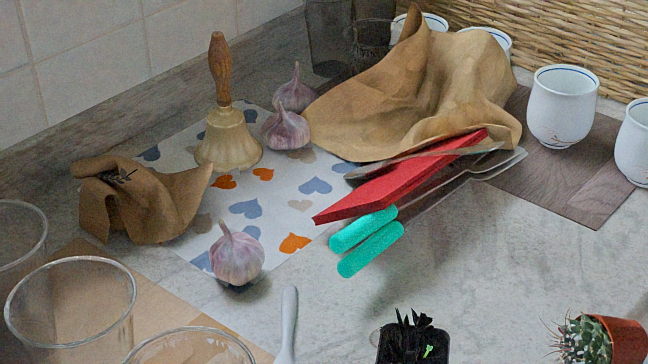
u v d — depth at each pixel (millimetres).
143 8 969
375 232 874
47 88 909
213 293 801
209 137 959
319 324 768
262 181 947
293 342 750
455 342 749
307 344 748
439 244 858
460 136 933
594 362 682
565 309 782
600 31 1046
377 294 799
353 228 774
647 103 927
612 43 1047
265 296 798
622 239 864
